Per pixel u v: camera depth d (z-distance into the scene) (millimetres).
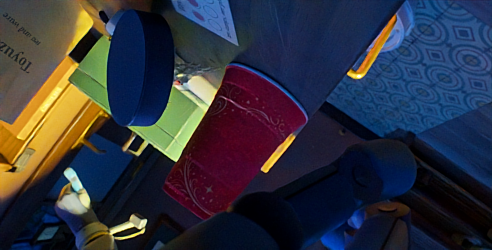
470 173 2054
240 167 275
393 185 99
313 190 87
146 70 267
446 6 1159
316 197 86
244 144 274
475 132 1671
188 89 402
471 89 1432
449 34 1258
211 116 285
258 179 2388
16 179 1090
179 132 525
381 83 1853
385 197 101
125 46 302
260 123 276
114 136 1590
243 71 283
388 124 2207
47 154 1167
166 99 284
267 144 282
